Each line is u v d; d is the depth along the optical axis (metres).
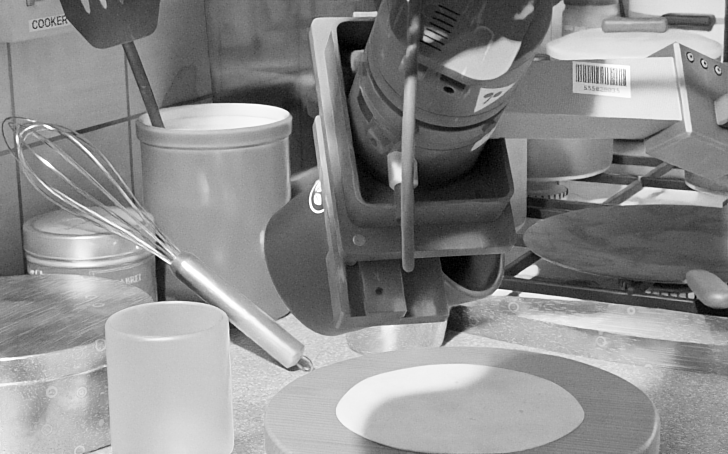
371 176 0.587
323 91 0.600
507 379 0.940
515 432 0.855
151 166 1.168
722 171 0.599
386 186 0.587
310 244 0.661
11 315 0.978
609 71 0.578
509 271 1.293
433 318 0.598
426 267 0.604
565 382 0.939
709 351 1.059
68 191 1.252
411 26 0.490
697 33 2.099
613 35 1.931
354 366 0.975
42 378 0.914
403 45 0.493
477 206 0.574
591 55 1.874
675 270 1.242
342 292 0.584
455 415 0.882
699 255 1.296
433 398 0.910
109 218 1.145
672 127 0.575
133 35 1.126
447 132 0.542
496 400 0.905
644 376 1.062
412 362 0.980
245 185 1.156
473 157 0.578
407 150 0.491
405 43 0.493
